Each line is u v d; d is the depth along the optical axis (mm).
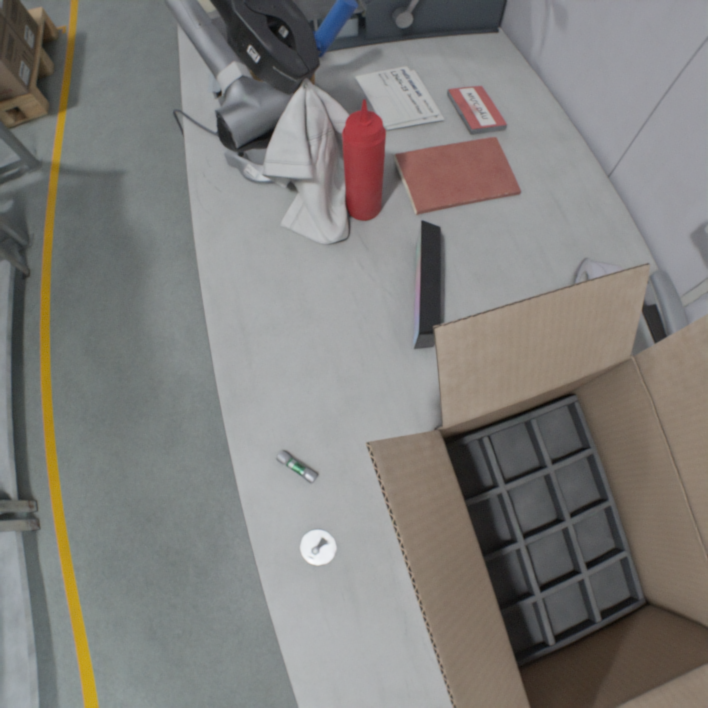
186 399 1376
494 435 515
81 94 1874
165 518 1260
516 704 277
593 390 475
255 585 1200
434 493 314
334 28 574
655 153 547
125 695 1082
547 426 516
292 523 510
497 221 633
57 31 2061
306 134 511
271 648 1139
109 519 1256
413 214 638
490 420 480
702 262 523
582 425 494
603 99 612
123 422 1354
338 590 485
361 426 545
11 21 1679
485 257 614
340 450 537
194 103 729
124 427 1349
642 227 632
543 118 705
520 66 753
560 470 499
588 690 325
